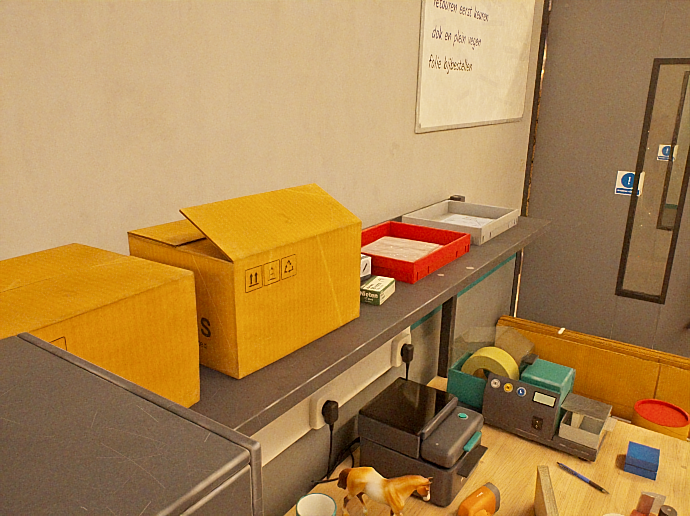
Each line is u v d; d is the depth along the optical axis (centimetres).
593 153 224.7
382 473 132.0
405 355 152.6
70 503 17.7
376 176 135.2
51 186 70.3
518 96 208.5
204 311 67.1
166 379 56.8
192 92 85.7
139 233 71.7
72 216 73.3
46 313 46.5
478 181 191.6
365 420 131.1
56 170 70.5
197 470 19.4
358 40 119.1
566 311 245.8
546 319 251.7
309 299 74.1
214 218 66.5
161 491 18.3
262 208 72.5
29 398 23.6
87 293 51.0
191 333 58.7
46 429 21.5
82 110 71.9
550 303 249.0
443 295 96.7
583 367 213.6
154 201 83.5
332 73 113.7
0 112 63.9
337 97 116.5
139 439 21.0
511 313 254.0
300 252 70.8
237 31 90.9
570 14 217.5
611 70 214.2
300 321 73.5
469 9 160.2
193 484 18.7
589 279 237.1
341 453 141.5
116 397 23.8
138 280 54.6
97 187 75.5
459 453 123.6
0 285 52.5
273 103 101.0
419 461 125.1
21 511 17.4
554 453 144.8
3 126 64.4
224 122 92.1
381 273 103.2
